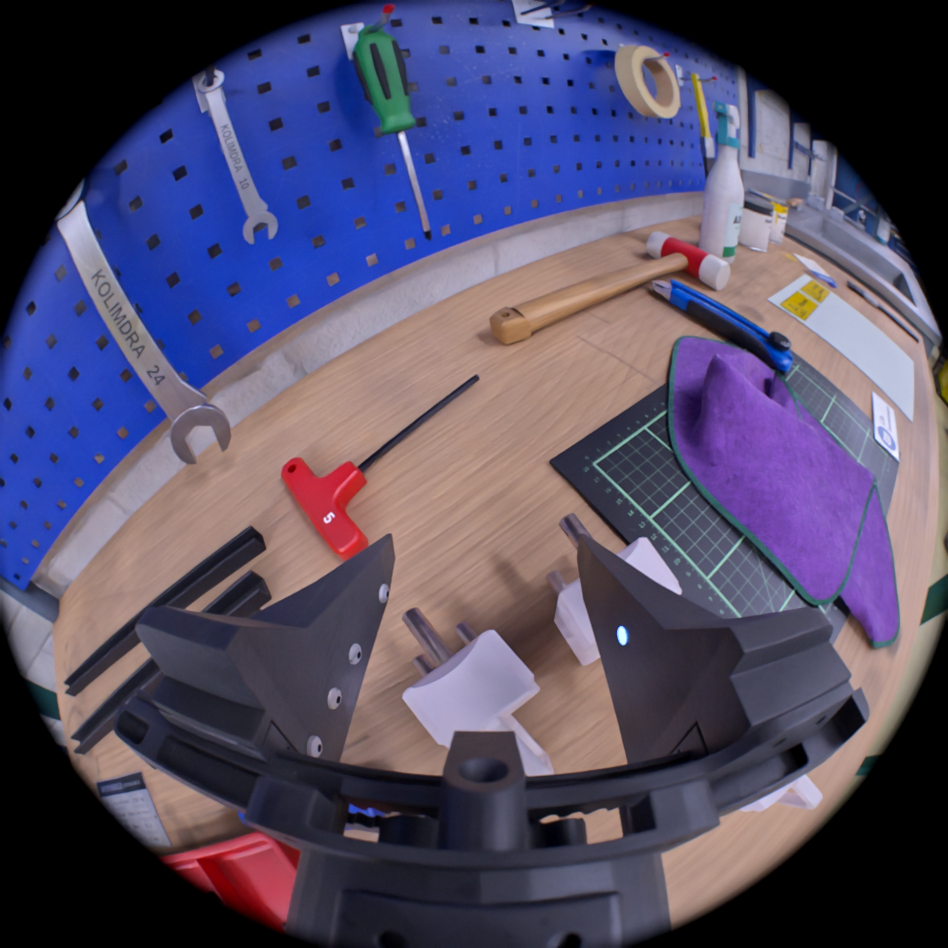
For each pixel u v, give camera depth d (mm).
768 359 254
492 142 247
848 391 232
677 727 57
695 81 217
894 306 352
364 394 310
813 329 288
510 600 195
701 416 217
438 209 277
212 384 295
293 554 231
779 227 418
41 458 156
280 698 58
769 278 362
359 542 213
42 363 125
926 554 126
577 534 152
